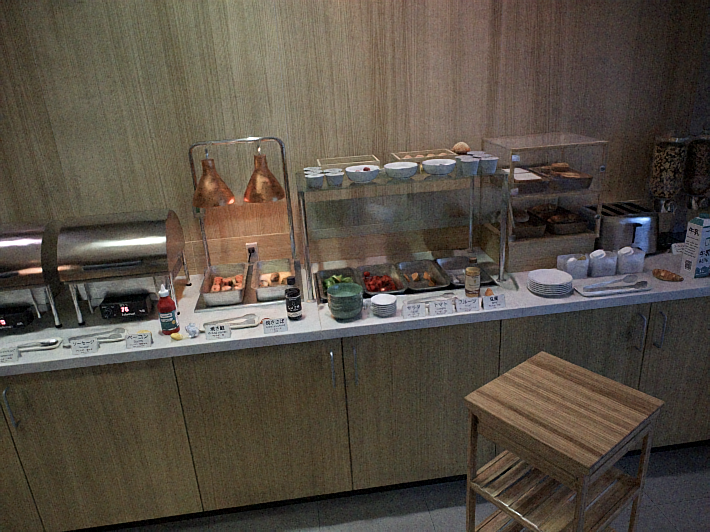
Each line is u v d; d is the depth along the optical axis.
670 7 2.360
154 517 2.107
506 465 1.613
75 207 2.333
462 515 2.165
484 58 2.335
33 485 1.986
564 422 1.355
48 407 1.883
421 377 2.039
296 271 2.414
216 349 1.864
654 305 2.061
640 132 2.544
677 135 2.328
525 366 1.608
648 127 2.541
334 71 2.275
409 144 2.424
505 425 1.380
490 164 2.038
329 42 2.232
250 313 2.054
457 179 2.510
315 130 2.349
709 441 2.453
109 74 2.169
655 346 2.129
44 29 2.085
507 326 2.009
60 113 2.196
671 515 2.104
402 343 1.976
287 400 1.999
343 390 2.015
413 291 2.163
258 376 1.947
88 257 1.939
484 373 2.069
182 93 2.228
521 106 2.429
